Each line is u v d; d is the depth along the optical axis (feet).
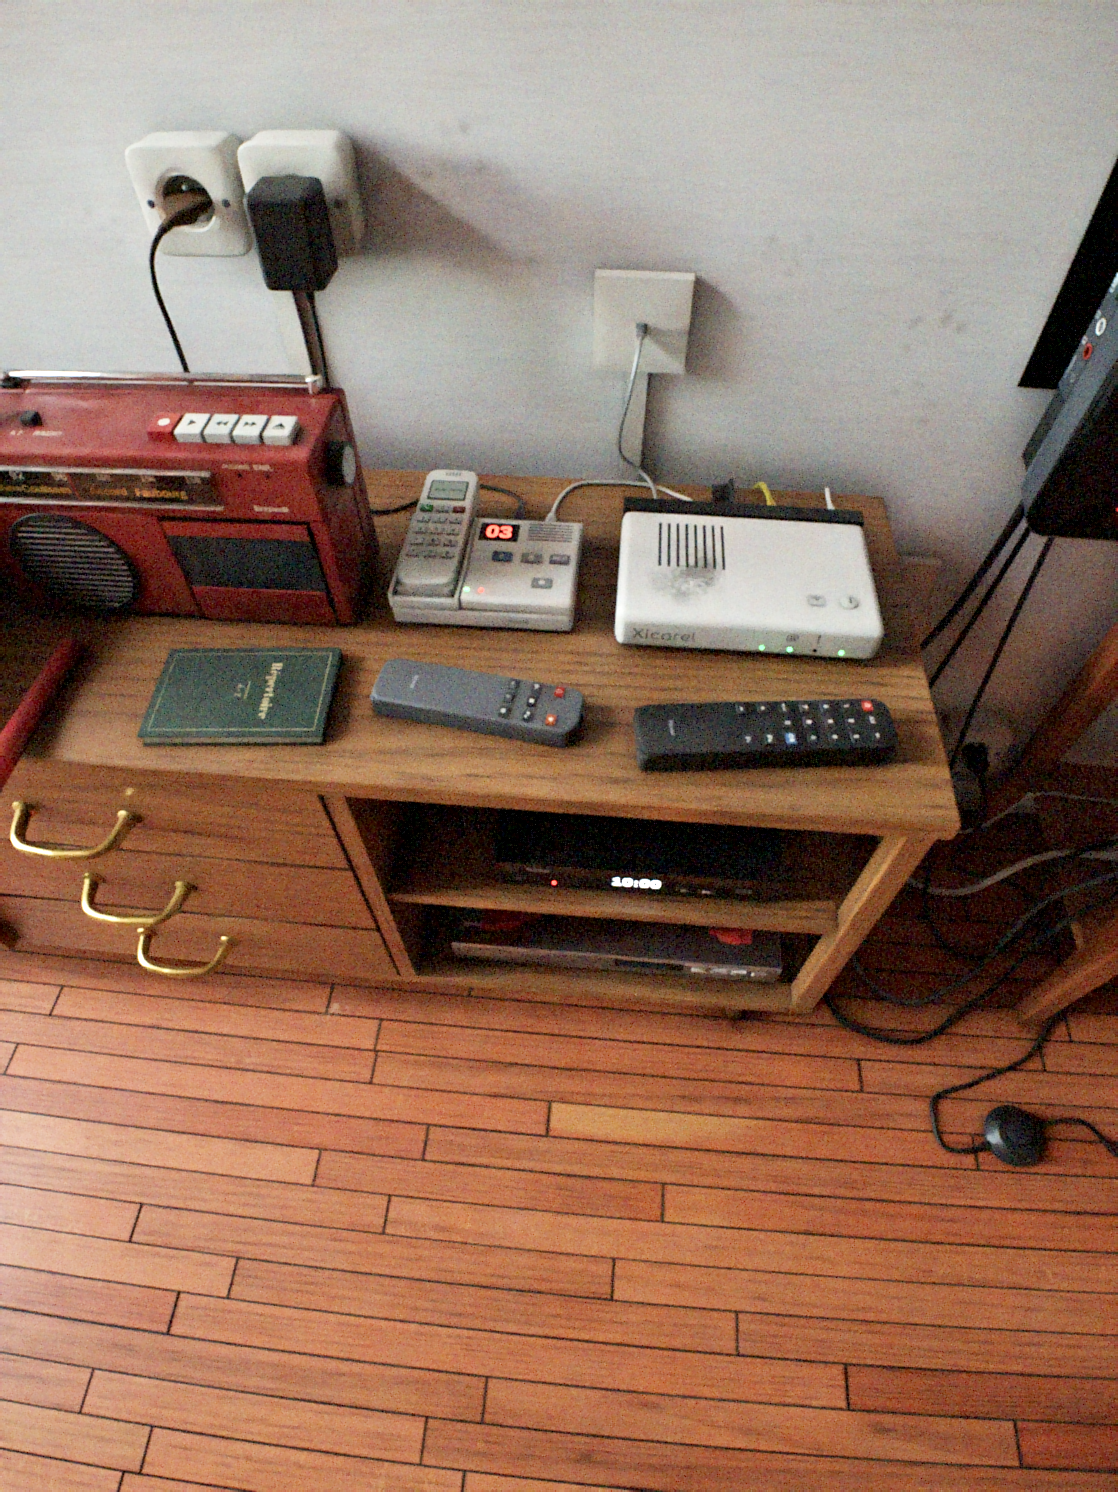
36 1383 2.639
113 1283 2.824
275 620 2.245
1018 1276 2.828
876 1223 2.942
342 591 2.135
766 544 2.247
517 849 2.430
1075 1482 2.469
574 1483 2.504
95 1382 2.646
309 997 3.463
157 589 2.186
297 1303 2.798
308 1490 2.484
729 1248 2.901
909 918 3.669
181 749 2.006
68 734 2.035
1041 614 3.026
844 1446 2.548
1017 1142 3.017
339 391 1.985
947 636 3.162
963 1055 3.302
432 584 2.146
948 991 3.465
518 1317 2.777
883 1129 3.137
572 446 2.645
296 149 1.911
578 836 2.456
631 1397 2.637
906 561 2.849
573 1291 2.824
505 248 2.170
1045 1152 3.075
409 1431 2.581
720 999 2.963
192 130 1.990
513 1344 2.729
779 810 1.896
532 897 2.502
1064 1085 3.223
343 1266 2.869
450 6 1.754
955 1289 2.809
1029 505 2.303
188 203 1.972
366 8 1.767
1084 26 1.666
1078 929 3.057
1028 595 2.959
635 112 1.892
